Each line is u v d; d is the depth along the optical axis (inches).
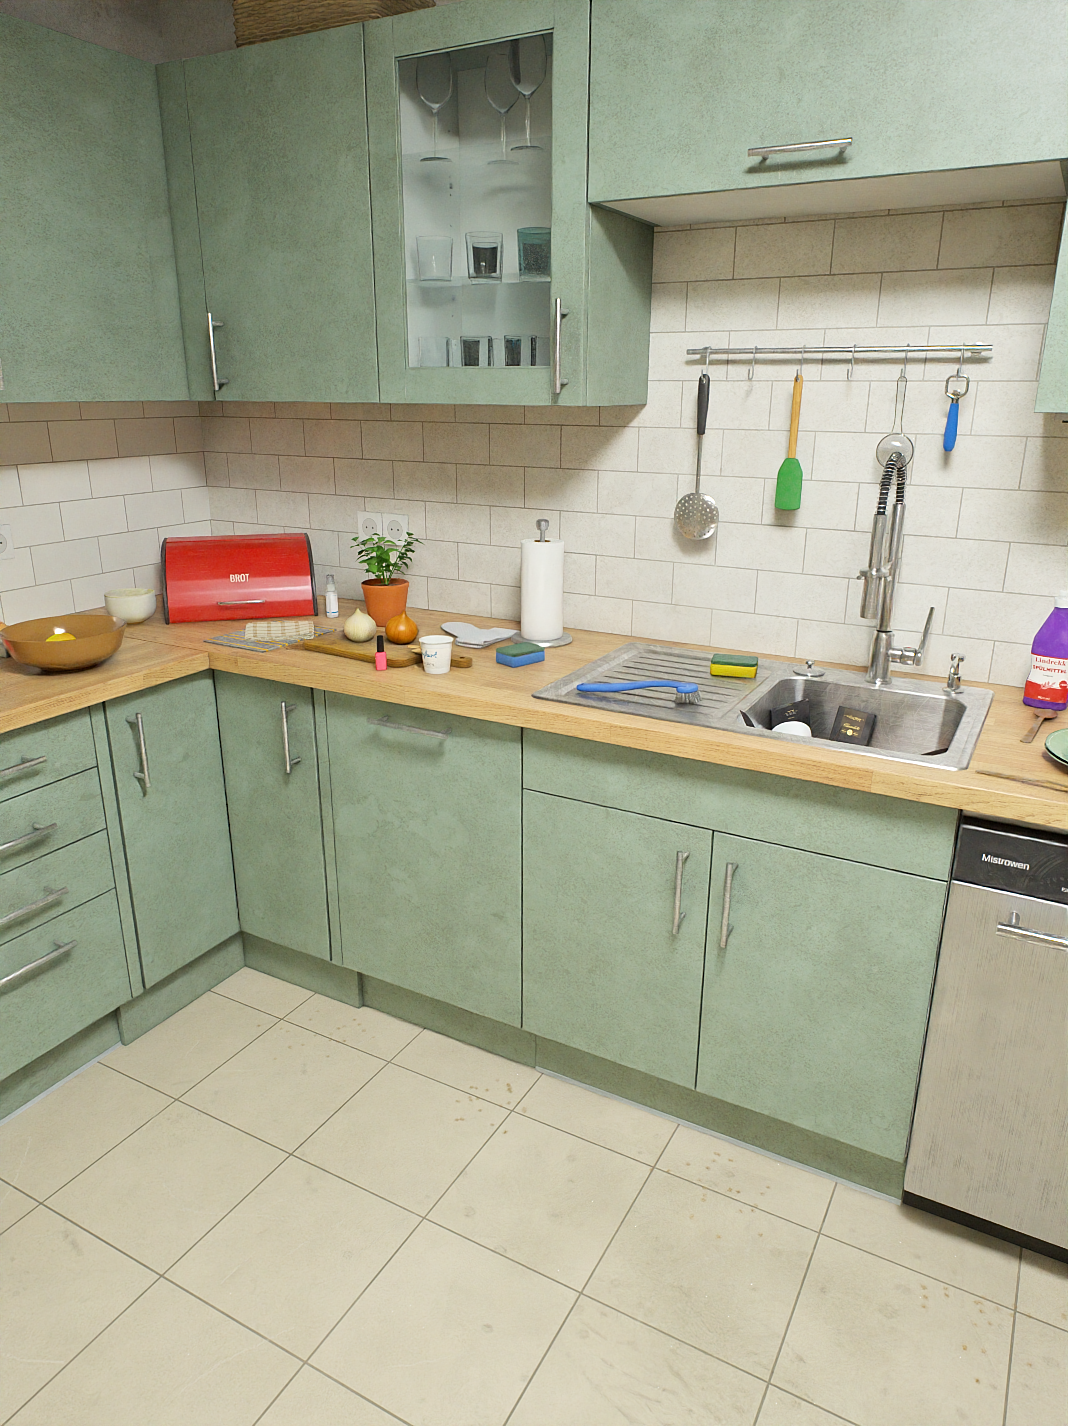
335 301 84.32
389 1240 70.75
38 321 80.70
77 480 100.56
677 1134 80.88
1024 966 61.32
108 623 86.33
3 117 75.66
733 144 65.61
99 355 86.05
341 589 109.93
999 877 60.39
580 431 90.68
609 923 76.71
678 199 70.01
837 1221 72.51
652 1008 76.98
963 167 59.74
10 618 96.55
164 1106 83.80
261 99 82.33
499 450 95.33
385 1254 69.61
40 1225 71.90
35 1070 83.71
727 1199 74.43
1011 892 60.57
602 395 78.74
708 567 88.32
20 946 77.62
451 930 85.19
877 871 64.85
